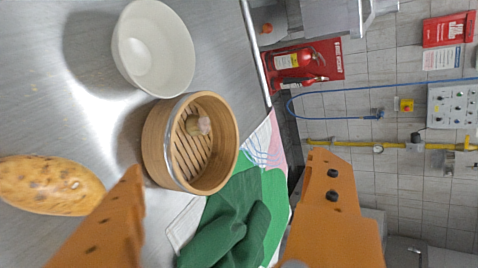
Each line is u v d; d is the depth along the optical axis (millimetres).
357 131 2447
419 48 1893
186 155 404
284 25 2191
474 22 1623
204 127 388
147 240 360
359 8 1363
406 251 2575
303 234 52
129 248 67
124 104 328
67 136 274
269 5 1958
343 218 56
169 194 391
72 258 59
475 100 1779
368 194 2738
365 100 2268
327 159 102
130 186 86
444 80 1828
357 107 2333
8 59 234
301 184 2604
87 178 247
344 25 1456
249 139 581
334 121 2511
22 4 242
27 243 247
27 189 211
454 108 1863
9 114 235
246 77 569
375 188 2660
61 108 269
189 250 405
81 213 251
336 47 2146
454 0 1676
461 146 1989
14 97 237
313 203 75
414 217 2607
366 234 53
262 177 634
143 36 338
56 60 265
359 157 2573
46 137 259
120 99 324
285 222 747
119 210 75
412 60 1951
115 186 86
